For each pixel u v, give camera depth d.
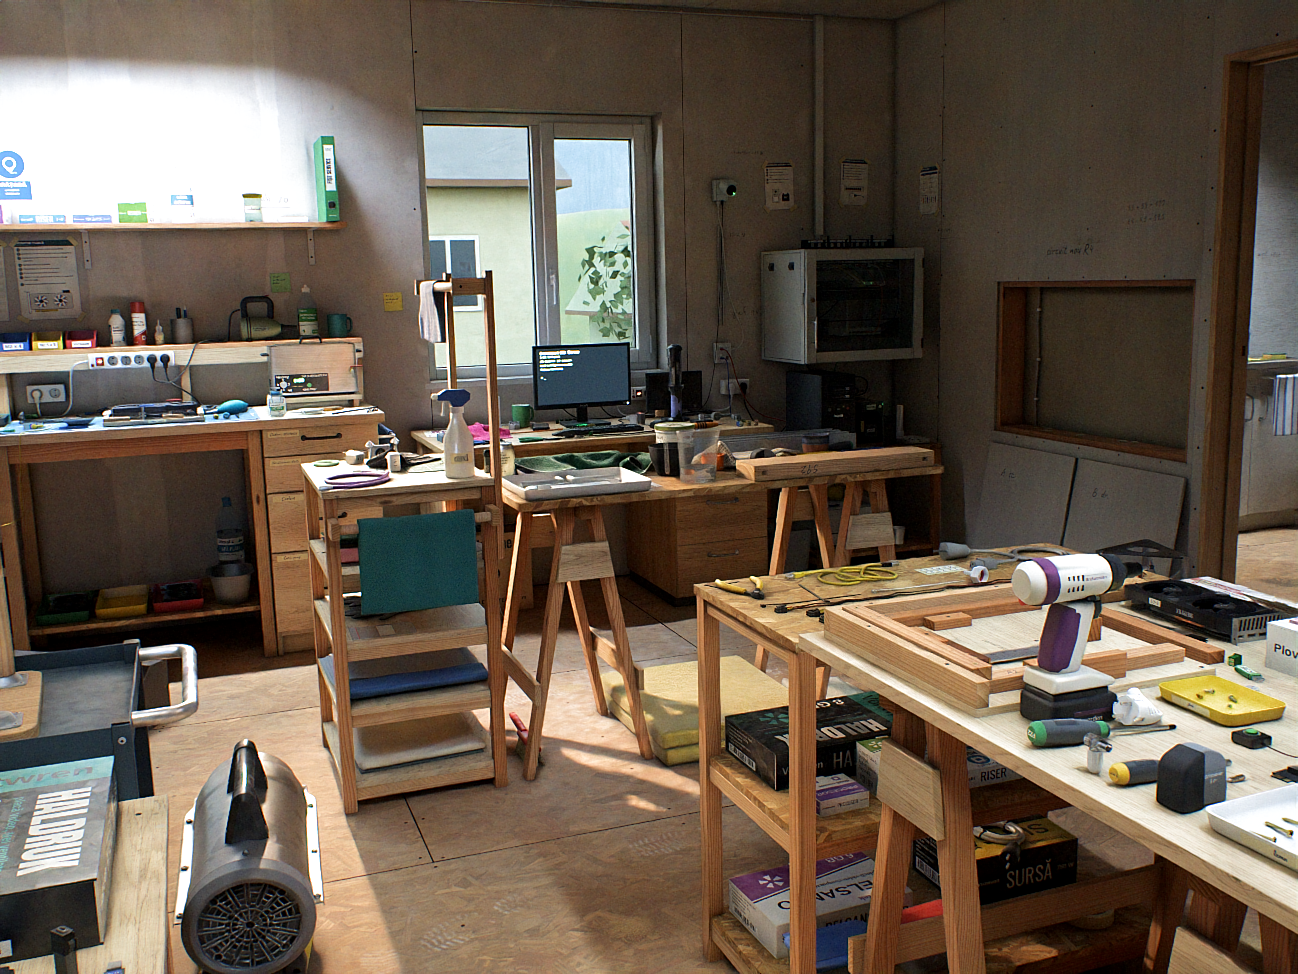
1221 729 1.507
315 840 2.514
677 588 5.074
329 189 4.694
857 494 3.626
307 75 4.881
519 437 4.911
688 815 3.140
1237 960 1.258
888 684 1.703
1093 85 4.580
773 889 2.413
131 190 4.715
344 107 4.948
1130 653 1.710
